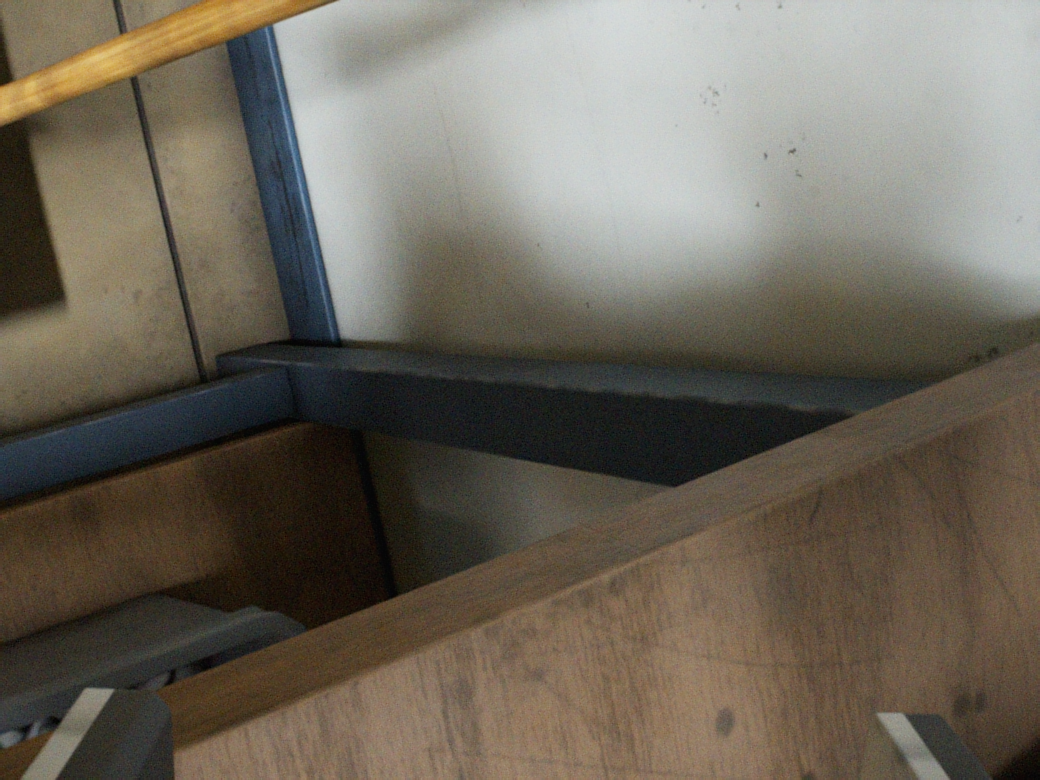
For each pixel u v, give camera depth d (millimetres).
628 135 724
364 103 984
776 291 655
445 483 1033
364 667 273
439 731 280
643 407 631
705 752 324
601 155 750
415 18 888
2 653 858
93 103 1105
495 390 750
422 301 986
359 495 1040
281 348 1122
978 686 384
